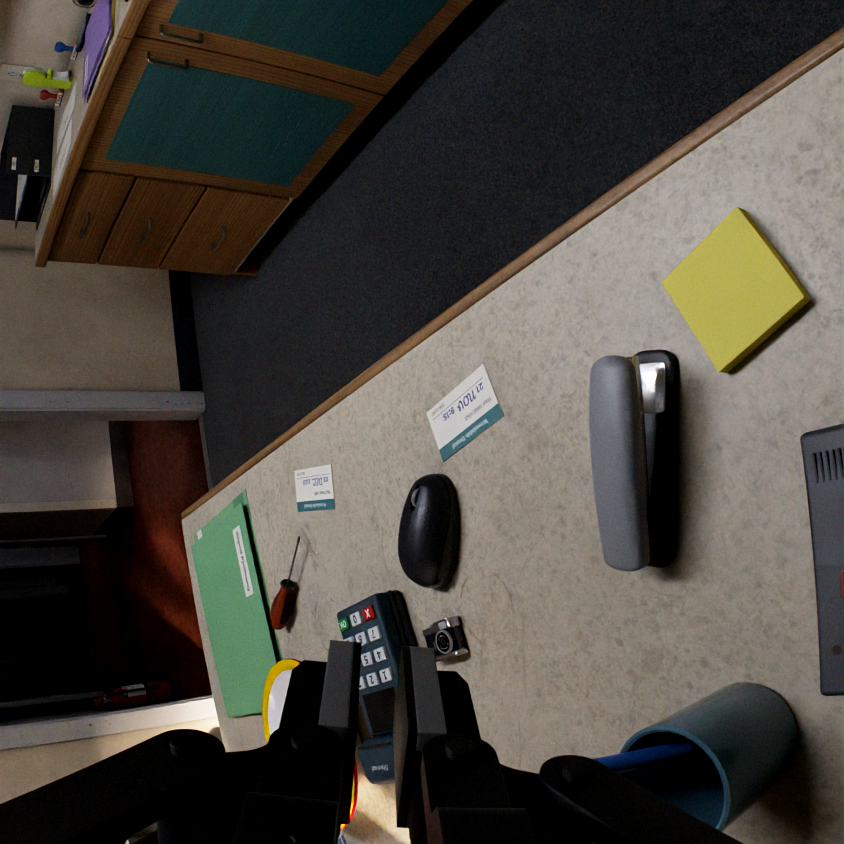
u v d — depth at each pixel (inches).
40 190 84.51
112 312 117.91
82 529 171.47
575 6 57.30
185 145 73.20
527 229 62.90
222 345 116.14
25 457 147.73
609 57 54.80
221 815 3.82
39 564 205.92
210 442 120.25
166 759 3.80
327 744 4.23
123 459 161.87
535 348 22.87
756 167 16.58
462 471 25.63
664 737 16.21
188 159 75.60
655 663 19.08
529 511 23.07
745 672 16.82
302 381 94.60
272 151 78.23
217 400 117.70
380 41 65.36
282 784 3.75
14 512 142.17
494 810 3.45
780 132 15.95
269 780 3.77
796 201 15.77
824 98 14.88
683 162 18.33
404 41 66.04
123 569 169.50
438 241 72.63
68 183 72.42
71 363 110.44
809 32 40.75
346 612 29.22
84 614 213.90
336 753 4.15
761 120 16.34
